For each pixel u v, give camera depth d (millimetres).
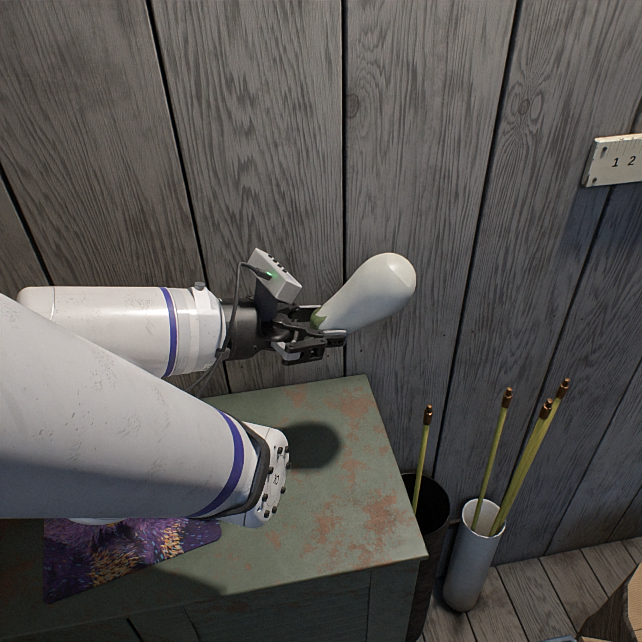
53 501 245
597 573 1553
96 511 291
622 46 656
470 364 984
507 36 625
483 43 625
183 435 337
